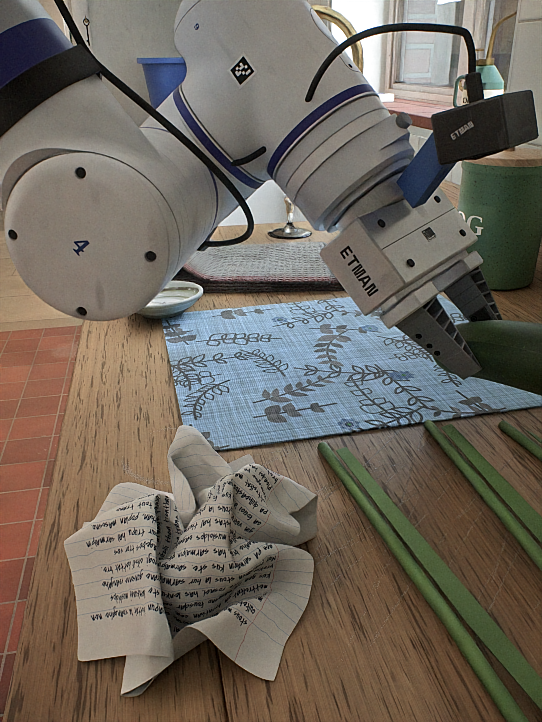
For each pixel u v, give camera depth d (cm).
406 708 28.7
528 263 78.1
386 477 44.4
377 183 45.8
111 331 68.8
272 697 29.2
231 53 45.5
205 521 31.5
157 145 41.3
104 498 42.6
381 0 172.7
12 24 34.3
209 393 55.4
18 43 34.3
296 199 48.1
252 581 33.4
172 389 56.6
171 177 38.8
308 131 44.6
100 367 60.8
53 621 33.3
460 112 39.4
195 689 29.6
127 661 30.0
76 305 37.5
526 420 51.1
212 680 30.1
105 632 30.9
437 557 35.4
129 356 63.0
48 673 30.5
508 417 51.6
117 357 62.8
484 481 43.9
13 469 203.2
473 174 75.6
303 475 44.7
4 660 138.7
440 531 39.3
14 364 273.4
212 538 31.0
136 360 62.1
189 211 40.0
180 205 38.4
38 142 34.7
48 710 28.8
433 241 46.9
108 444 48.6
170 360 61.5
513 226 75.2
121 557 31.2
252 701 29.1
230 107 46.2
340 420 51.0
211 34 45.9
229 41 45.4
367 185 44.8
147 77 222.8
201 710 28.7
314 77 43.0
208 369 59.7
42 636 32.5
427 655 31.2
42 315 325.7
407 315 43.4
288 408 52.9
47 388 253.1
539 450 45.6
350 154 44.2
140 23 264.5
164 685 29.9
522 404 53.1
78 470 45.6
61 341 295.3
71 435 49.8
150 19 264.5
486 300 50.9
